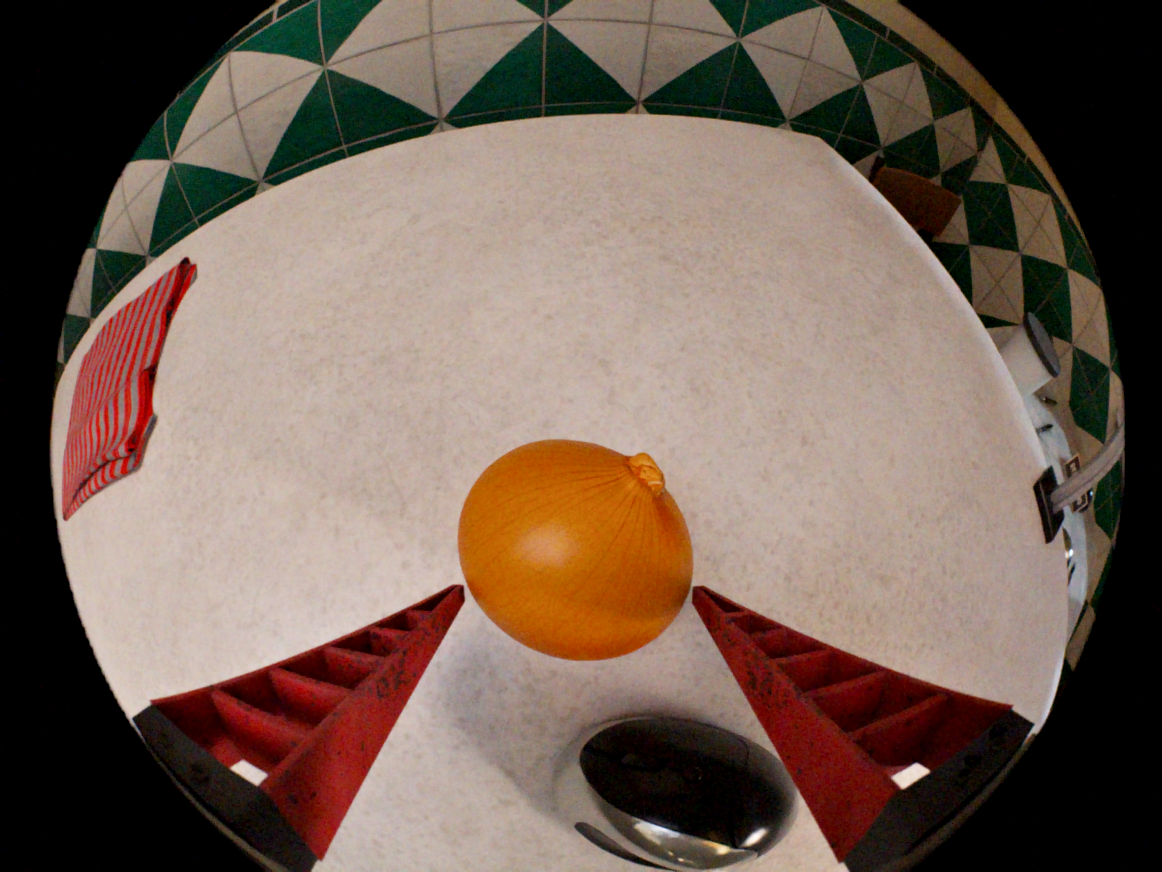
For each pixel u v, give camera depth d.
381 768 0.134
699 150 0.347
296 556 0.171
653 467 0.126
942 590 0.181
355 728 0.055
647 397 0.220
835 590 0.182
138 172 0.192
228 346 0.220
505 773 0.140
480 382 0.217
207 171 0.333
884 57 0.372
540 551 0.111
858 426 0.223
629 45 0.413
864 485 0.207
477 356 0.224
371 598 0.168
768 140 0.386
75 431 0.159
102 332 0.208
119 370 0.197
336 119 0.393
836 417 0.224
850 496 0.203
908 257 0.315
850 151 0.630
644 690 0.160
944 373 0.252
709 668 0.165
